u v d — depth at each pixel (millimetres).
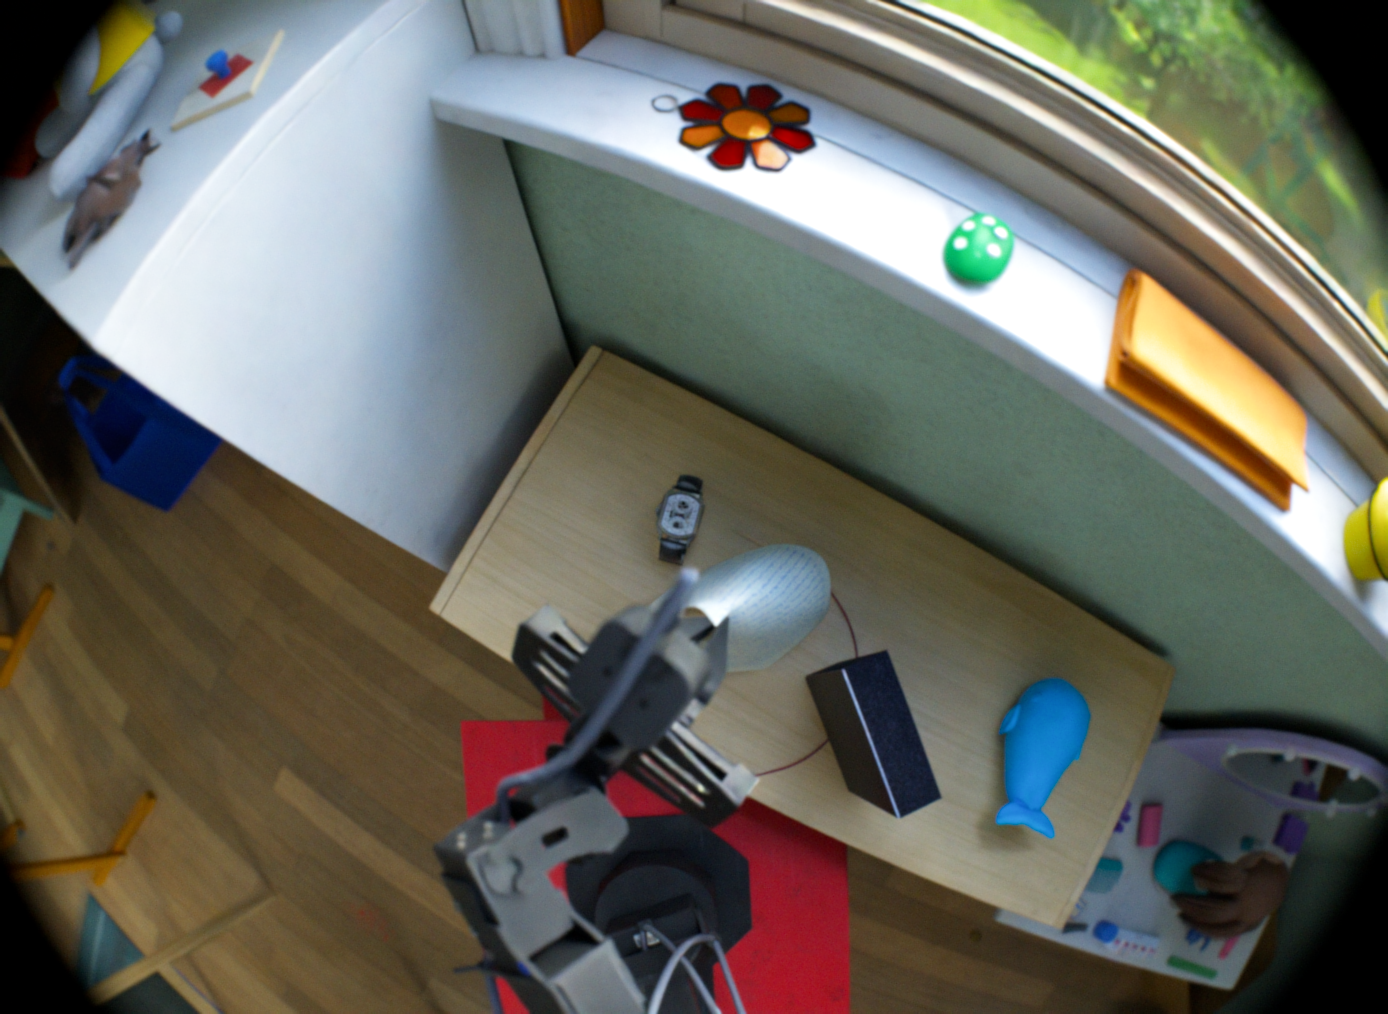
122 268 244
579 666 290
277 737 1465
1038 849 634
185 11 315
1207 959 761
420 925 1359
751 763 666
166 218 250
